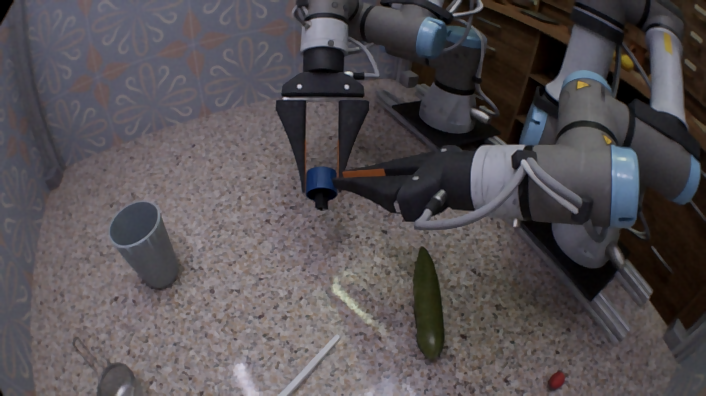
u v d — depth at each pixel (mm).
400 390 348
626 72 917
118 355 328
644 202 1039
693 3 535
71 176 564
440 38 427
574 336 395
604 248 416
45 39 364
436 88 651
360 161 641
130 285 407
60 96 478
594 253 427
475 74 603
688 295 838
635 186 171
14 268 305
